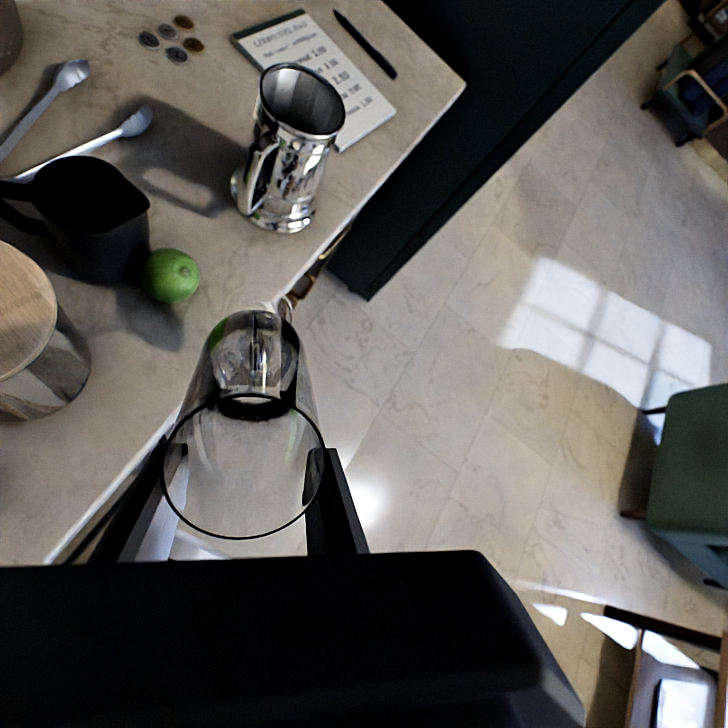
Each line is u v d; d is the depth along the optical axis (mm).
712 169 3297
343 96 576
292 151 378
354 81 594
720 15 3878
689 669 1542
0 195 302
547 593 1567
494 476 1618
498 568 1512
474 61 751
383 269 1337
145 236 360
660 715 1416
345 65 595
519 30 683
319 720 51
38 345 248
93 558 77
